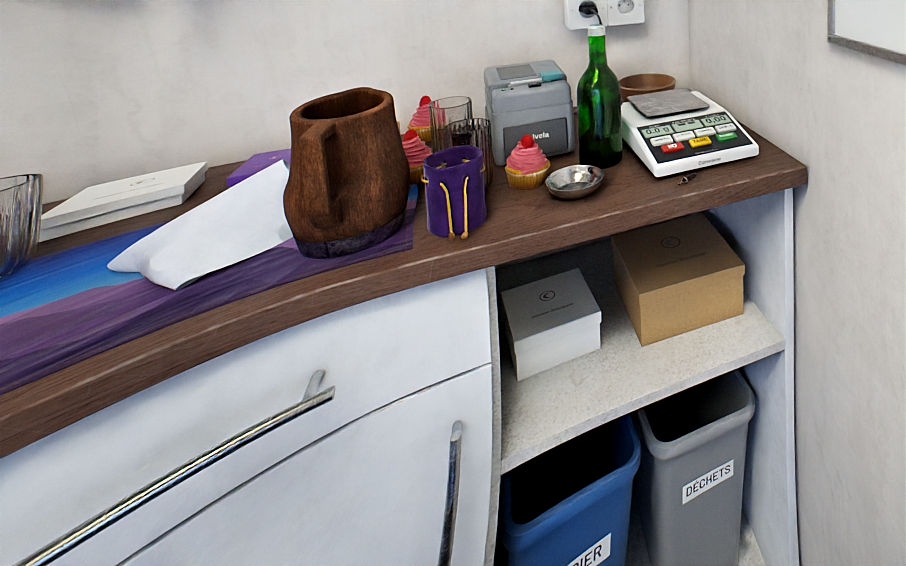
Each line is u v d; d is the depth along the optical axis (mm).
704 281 1012
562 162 960
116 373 604
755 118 1087
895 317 776
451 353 733
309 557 705
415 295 706
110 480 632
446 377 734
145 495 606
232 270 703
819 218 920
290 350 661
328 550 712
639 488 1170
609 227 790
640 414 1051
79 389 599
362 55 1075
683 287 997
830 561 982
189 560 666
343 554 718
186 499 655
